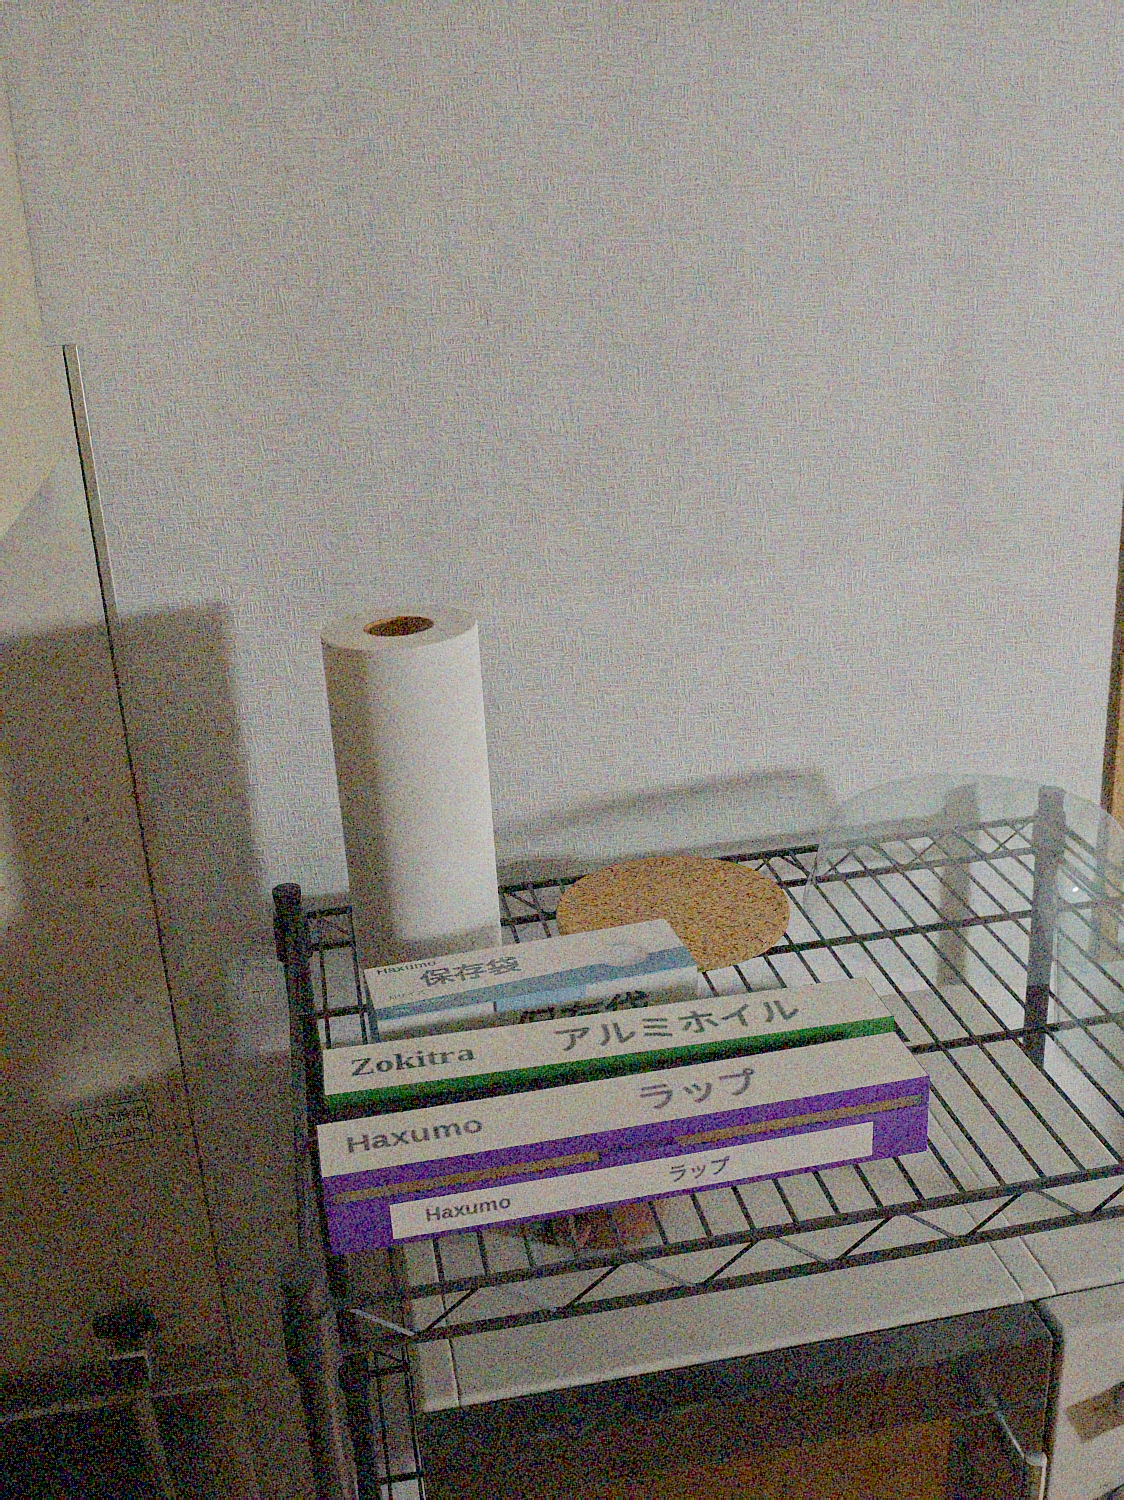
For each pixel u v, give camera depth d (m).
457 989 0.882
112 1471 1.273
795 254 1.043
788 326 1.059
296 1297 0.694
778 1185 0.773
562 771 1.145
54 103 0.925
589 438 1.061
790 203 1.030
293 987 0.989
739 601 1.124
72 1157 1.177
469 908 0.970
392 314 1.008
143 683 1.062
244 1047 1.176
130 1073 1.161
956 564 1.146
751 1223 0.746
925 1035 1.095
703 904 1.045
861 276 1.057
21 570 1.016
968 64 1.019
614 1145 0.749
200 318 0.986
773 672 1.149
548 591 1.094
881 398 1.090
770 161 1.018
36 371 0.925
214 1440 1.281
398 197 0.983
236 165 0.958
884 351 1.078
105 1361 1.249
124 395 0.994
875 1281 0.858
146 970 1.134
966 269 1.069
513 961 0.909
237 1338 1.264
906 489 1.118
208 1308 1.249
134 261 0.966
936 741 1.195
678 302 1.040
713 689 1.145
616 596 1.105
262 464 1.026
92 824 1.087
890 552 1.133
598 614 1.107
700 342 1.052
